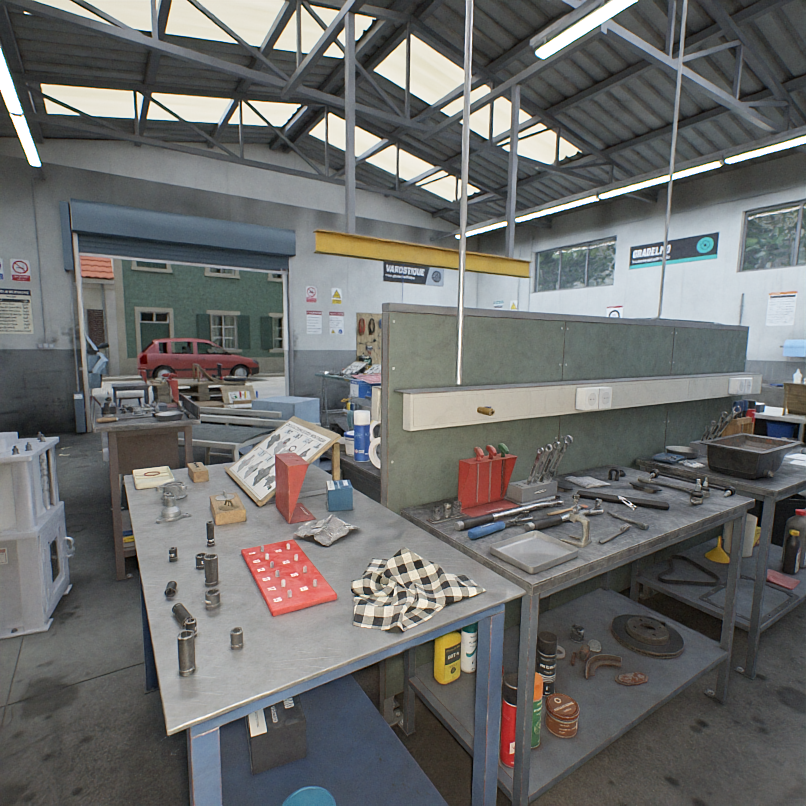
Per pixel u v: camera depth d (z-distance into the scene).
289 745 1.334
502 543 1.282
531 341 1.850
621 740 1.648
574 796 1.442
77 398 6.568
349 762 1.345
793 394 4.093
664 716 1.758
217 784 0.701
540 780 1.255
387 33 5.012
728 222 6.341
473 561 1.119
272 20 4.517
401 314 1.514
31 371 6.497
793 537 2.393
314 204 8.373
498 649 1.007
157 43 3.501
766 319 6.042
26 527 2.148
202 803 0.692
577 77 5.170
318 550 1.166
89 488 4.308
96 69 4.918
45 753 1.565
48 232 6.424
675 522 1.490
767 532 1.883
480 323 1.698
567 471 2.066
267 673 0.734
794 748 1.626
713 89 4.001
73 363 6.743
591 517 1.523
